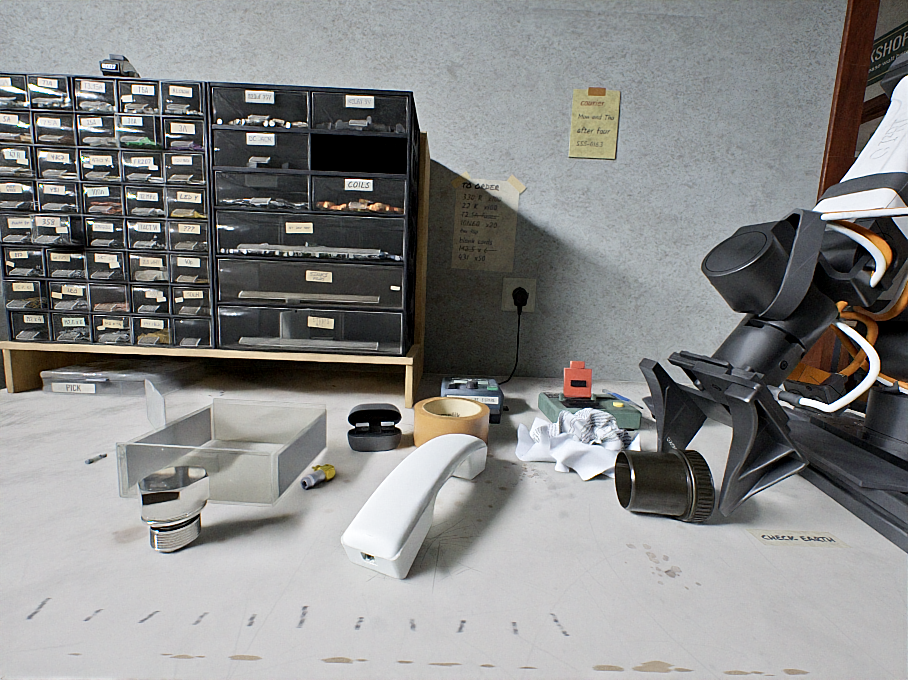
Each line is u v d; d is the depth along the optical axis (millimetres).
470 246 925
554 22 865
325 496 381
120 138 604
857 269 327
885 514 357
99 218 633
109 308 643
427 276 935
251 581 270
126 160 616
